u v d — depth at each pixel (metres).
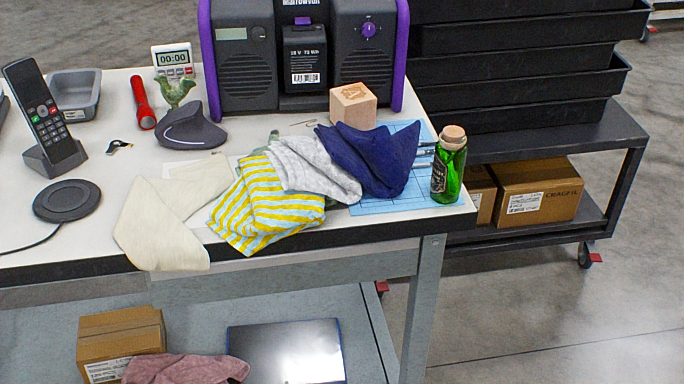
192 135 1.098
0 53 3.240
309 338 1.552
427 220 0.983
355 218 0.975
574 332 1.946
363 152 1.000
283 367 1.488
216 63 1.106
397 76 1.142
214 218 0.953
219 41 1.080
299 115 1.189
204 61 1.082
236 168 1.055
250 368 1.485
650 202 2.411
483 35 1.619
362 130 1.141
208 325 1.599
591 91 1.797
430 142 1.108
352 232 0.970
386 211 0.984
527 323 1.970
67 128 1.042
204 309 1.637
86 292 2.046
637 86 3.058
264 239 0.921
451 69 1.666
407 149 1.032
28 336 1.568
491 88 1.731
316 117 1.184
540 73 1.726
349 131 1.030
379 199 1.005
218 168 1.060
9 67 0.962
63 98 1.217
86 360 1.399
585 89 1.789
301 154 0.970
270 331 1.566
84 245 0.925
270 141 1.058
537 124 1.836
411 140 1.047
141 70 1.309
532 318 1.985
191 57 1.261
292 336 1.556
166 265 0.925
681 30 3.519
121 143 1.108
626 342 1.920
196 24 3.513
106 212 0.979
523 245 2.017
